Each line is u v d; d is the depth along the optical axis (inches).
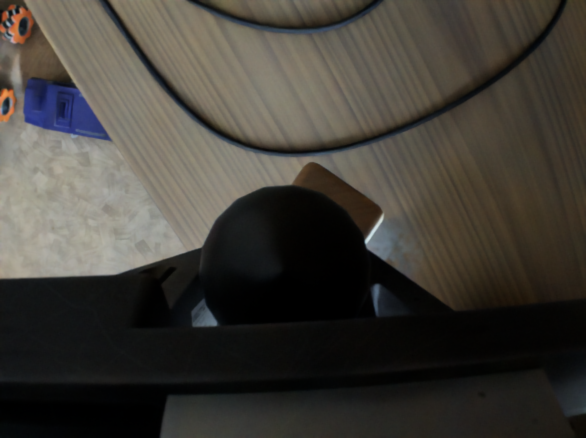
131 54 8.74
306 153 9.54
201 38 8.76
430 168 9.97
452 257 10.70
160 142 9.35
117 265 43.12
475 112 9.64
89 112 33.86
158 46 8.74
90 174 40.15
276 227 2.55
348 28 8.91
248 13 8.68
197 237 10.06
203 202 9.83
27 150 38.94
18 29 33.35
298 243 2.52
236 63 8.97
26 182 39.85
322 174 4.72
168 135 9.32
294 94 9.25
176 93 9.06
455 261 10.74
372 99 9.40
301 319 2.51
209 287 2.62
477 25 9.05
